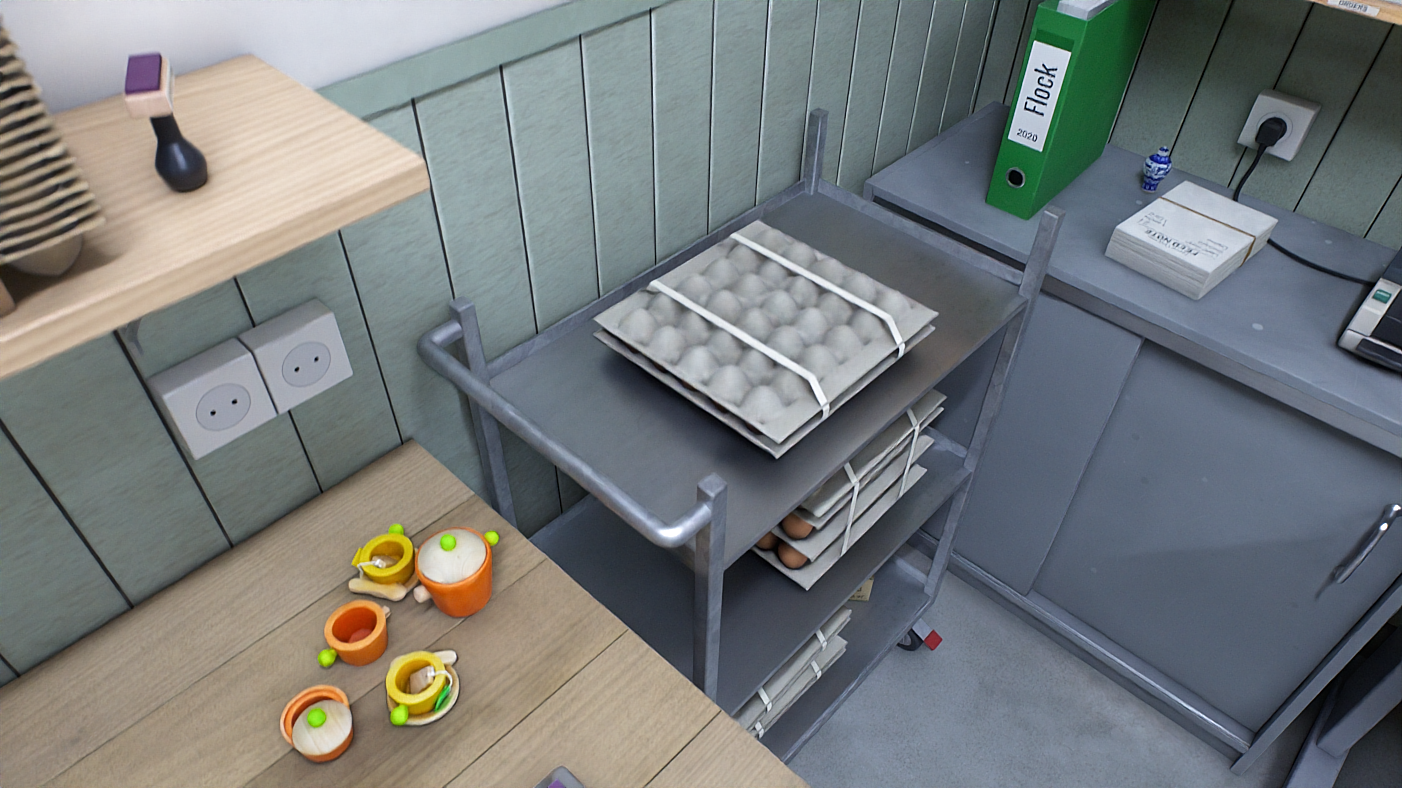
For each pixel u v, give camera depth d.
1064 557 1.738
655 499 0.992
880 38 1.462
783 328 1.089
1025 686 1.778
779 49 1.285
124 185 0.612
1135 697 1.765
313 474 1.046
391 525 1.024
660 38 1.106
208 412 0.859
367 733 0.851
